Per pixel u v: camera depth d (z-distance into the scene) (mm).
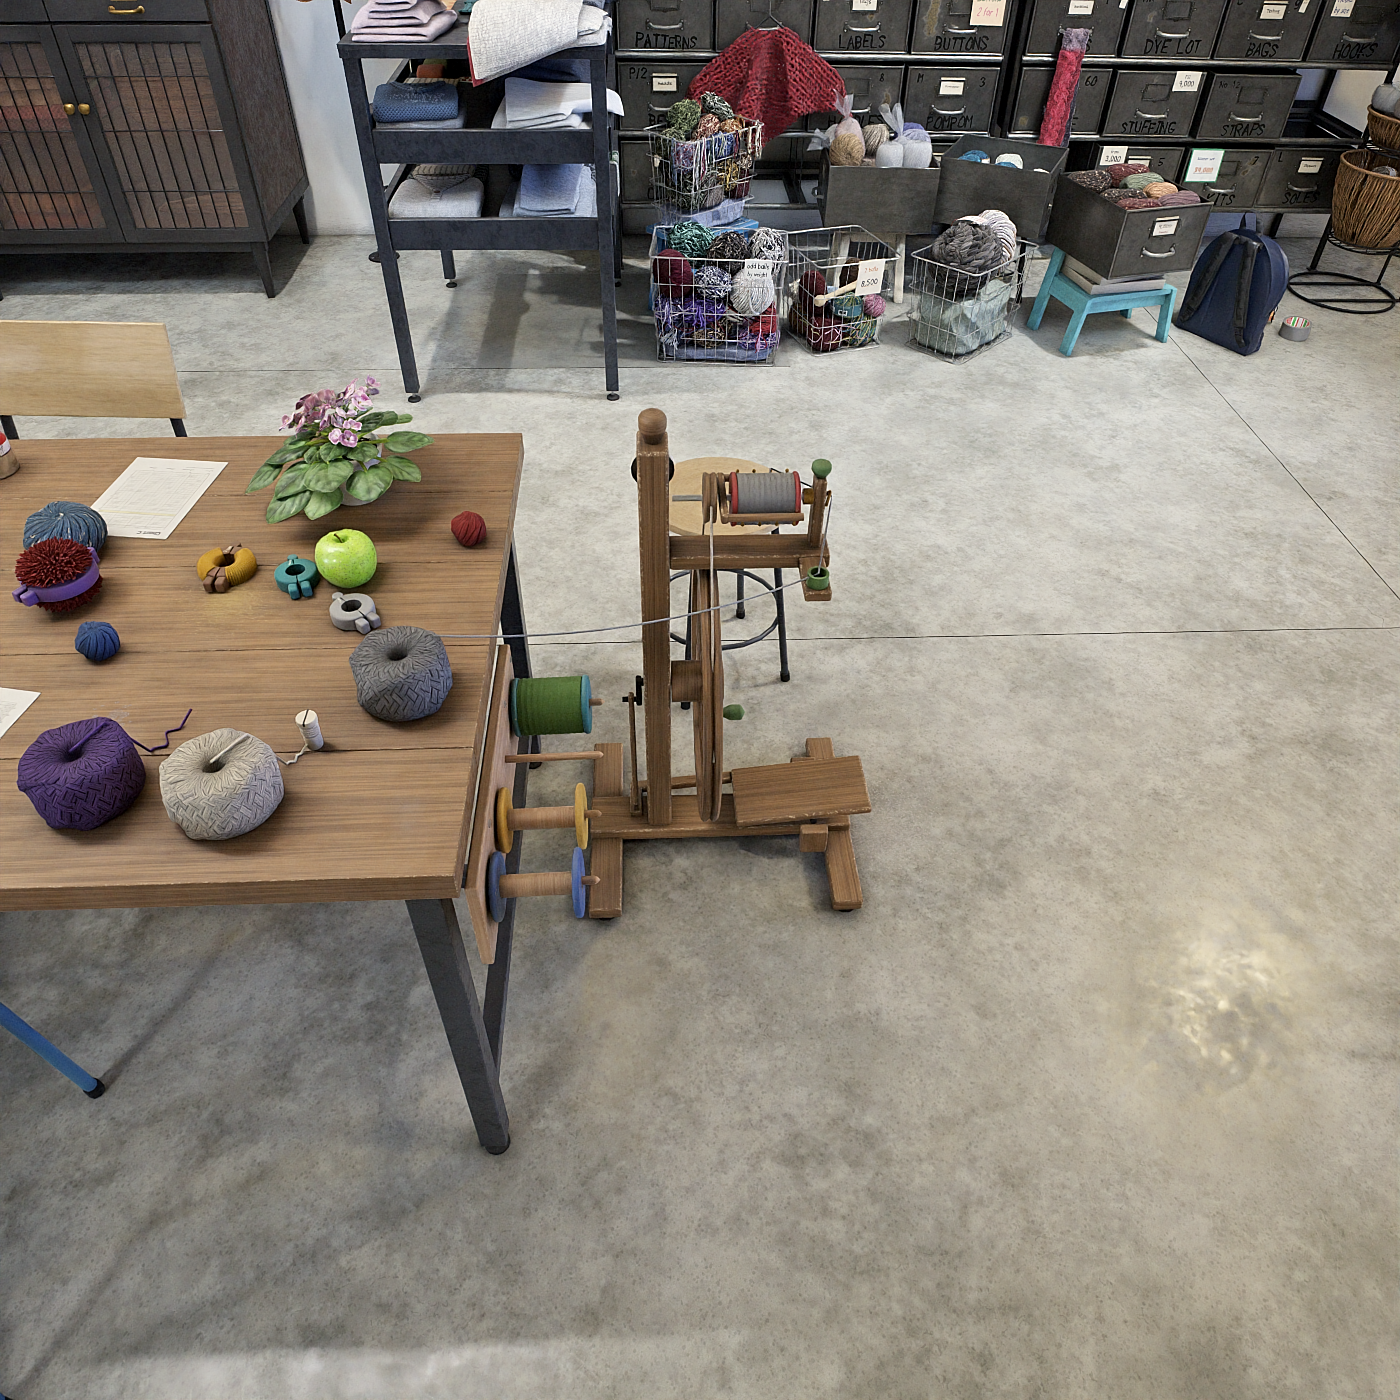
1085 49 3652
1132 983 1810
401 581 1401
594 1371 1365
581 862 1181
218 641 1303
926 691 2352
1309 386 3515
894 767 2178
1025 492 2979
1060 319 3873
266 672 1263
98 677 1250
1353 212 3833
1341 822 2090
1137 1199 1541
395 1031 1717
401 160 2818
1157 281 3569
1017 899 1937
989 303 3578
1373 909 1934
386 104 2800
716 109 3530
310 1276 1442
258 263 3780
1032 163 3799
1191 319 3788
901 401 3368
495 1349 1382
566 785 2123
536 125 2837
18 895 1032
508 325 3735
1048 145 3739
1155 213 3274
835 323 3550
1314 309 4001
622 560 2697
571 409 3285
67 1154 1556
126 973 1785
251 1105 1619
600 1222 1504
